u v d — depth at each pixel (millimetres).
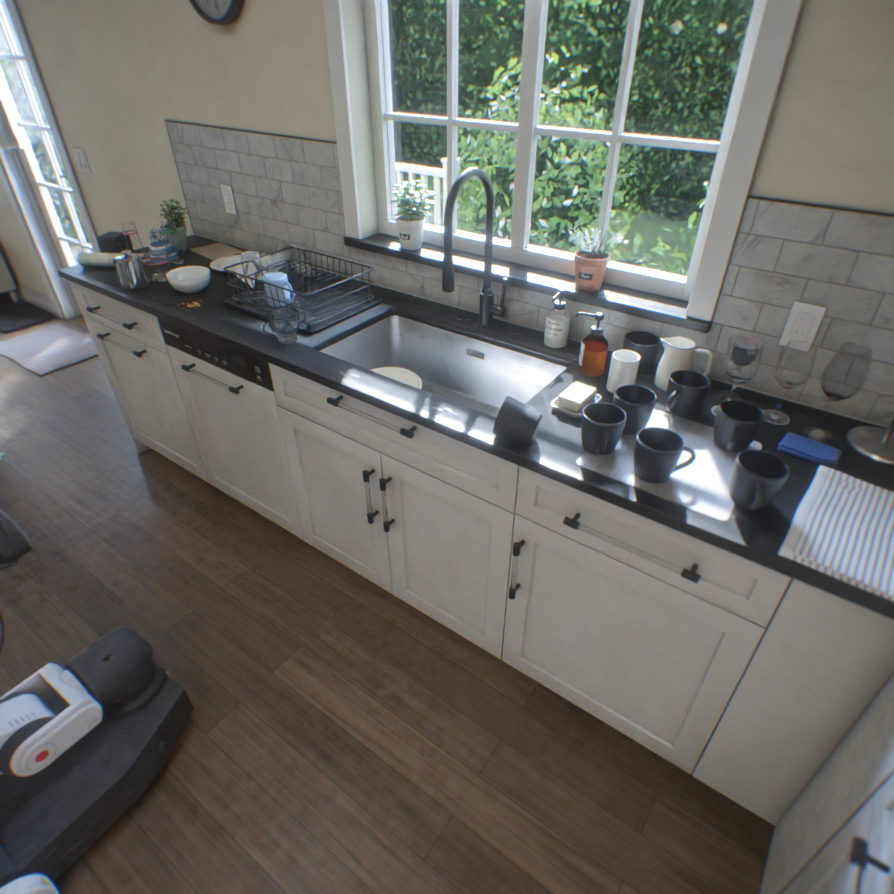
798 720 1231
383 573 1978
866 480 1240
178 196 2668
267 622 2038
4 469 2741
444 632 2007
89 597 2124
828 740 1209
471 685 1844
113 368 2529
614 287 1732
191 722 1741
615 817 1535
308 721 1745
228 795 1575
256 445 2093
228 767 1635
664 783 1606
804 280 1362
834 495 1188
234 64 2087
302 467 1969
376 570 2011
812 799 1217
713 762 1452
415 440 1547
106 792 1426
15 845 1328
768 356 1489
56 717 1403
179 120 2410
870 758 989
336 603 2107
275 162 2190
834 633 1082
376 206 2133
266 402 1894
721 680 1304
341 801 1564
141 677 1596
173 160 2562
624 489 1211
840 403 1442
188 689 1828
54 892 1312
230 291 2126
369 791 1585
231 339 1794
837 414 1456
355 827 1513
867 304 1312
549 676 1691
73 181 3134
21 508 2518
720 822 1527
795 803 1333
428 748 1681
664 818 1534
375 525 1859
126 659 1549
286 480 2071
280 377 1773
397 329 2058
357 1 1768
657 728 1527
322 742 1694
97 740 1525
